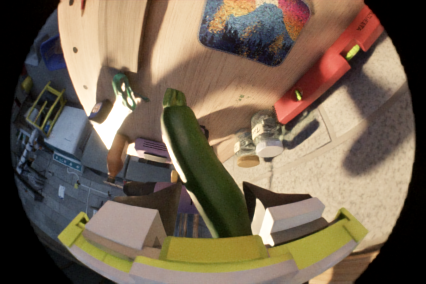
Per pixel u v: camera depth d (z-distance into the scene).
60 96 1.042
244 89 0.272
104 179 1.609
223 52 0.202
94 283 0.473
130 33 0.145
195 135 0.114
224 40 0.181
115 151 0.410
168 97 0.119
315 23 0.122
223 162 0.666
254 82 0.253
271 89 0.264
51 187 1.009
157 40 0.178
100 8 0.088
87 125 1.449
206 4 0.129
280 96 0.278
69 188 1.227
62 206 1.012
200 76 0.248
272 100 0.292
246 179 0.451
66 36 0.106
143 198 0.079
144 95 0.290
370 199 0.090
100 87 0.252
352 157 0.147
